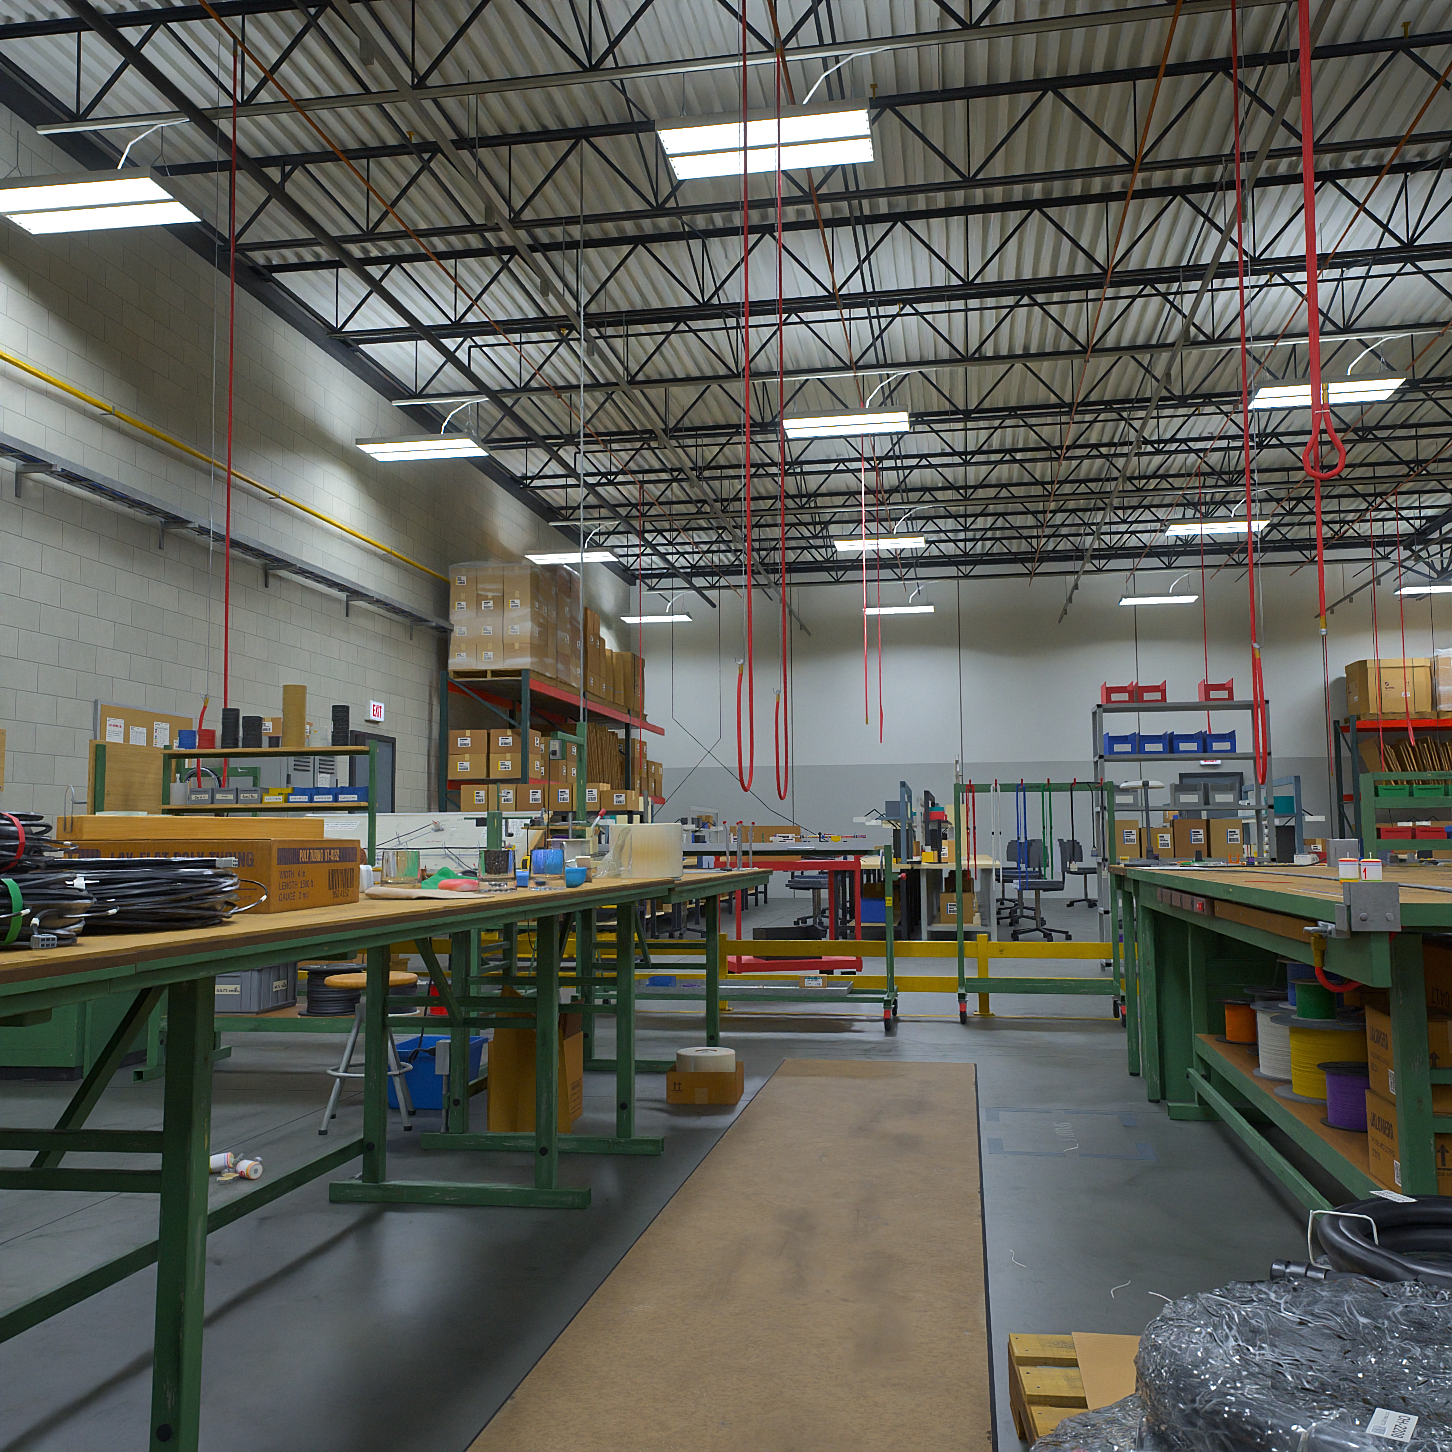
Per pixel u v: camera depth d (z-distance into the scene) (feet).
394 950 27.956
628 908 14.591
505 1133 14.693
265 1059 21.109
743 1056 20.896
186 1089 6.700
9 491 29.779
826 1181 13.111
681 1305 9.646
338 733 20.319
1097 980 25.143
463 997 12.638
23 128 30.642
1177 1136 15.153
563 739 25.516
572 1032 16.160
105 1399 8.228
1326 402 15.095
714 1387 8.208
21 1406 8.160
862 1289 9.964
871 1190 12.767
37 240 30.951
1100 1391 7.136
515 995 15.308
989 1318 9.395
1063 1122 15.900
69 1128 7.132
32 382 30.617
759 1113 16.408
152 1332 9.327
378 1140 12.622
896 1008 25.550
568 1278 10.316
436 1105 16.903
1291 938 9.159
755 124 24.929
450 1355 8.808
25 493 30.276
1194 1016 16.111
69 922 4.665
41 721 30.589
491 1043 15.754
